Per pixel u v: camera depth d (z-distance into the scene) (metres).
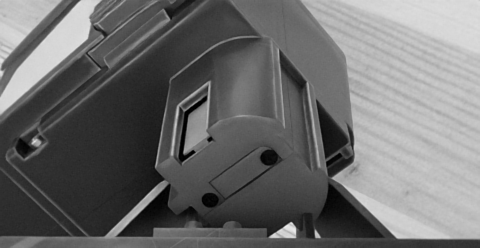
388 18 0.519
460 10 0.506
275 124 0.202
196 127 0.219
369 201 0.493
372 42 0.519
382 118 0.504
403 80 0.506
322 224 0.242
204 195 0.212
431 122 0.494
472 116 0.487
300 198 0.211
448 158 0.485
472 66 0.495
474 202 0.474
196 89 0.229
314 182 0.209
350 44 0.523
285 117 0.218
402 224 0.483
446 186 0.481
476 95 0.489
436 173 0.485
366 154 0.501
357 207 0.223
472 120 0.486
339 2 0.533
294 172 0.208
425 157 0.489
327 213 0.237
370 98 0.509
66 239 0.175
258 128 0.203
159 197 0.229
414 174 0.489
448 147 0.487
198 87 0.230
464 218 0.473
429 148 0.490
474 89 0.491
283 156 0.206
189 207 0.216
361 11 0.526
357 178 0.499
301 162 0.207
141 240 0.175
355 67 0.518
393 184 0.491
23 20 0.609
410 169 0.490
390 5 0.521
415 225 0.481
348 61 0.520
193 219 0.210
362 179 0.498
